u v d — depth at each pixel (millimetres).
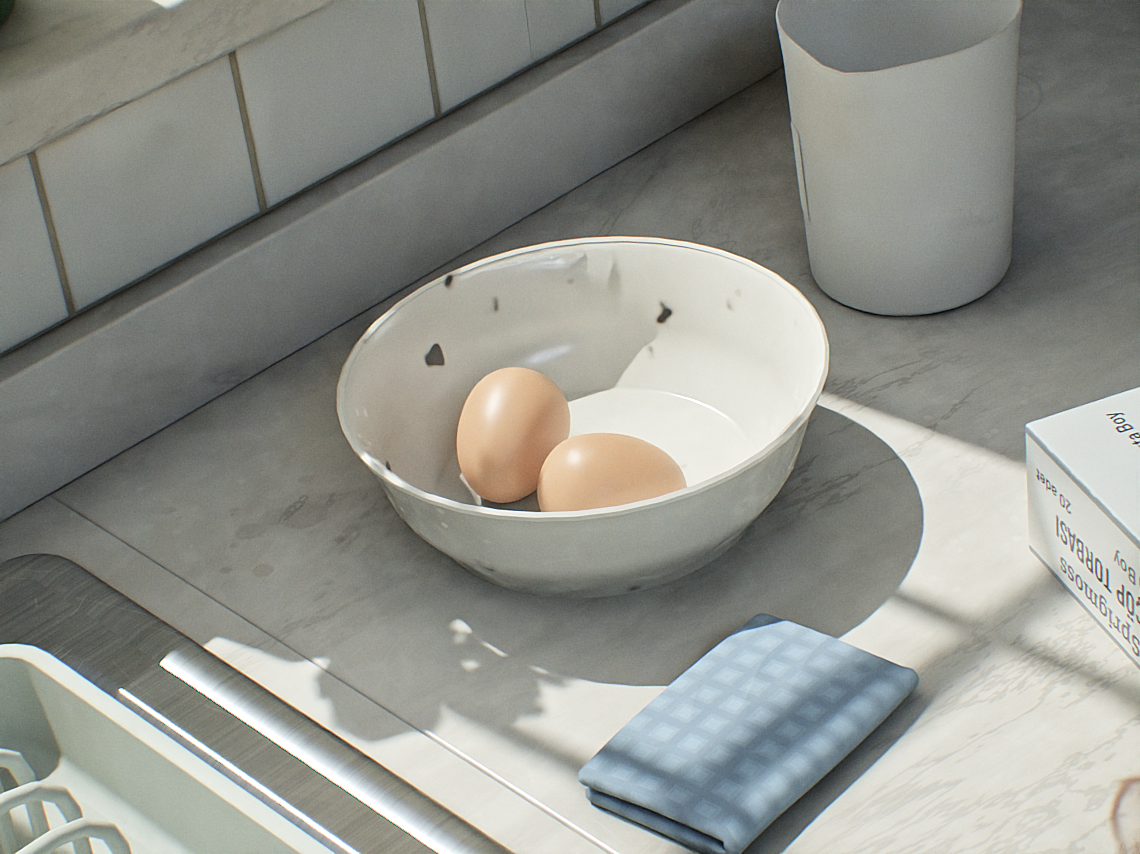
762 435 1133
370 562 1109
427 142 1256
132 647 1079
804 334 1108
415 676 1050
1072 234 1248
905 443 1135
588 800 985
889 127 1150
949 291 1200
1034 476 1043
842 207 1185
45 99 1089
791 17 1197
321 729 1025
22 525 1156
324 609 1088
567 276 1174
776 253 1262
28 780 928
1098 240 1242
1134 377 1155
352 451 1173
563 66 1300
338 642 1071
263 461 1174
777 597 1064
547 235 1297
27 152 1093
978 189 1178
